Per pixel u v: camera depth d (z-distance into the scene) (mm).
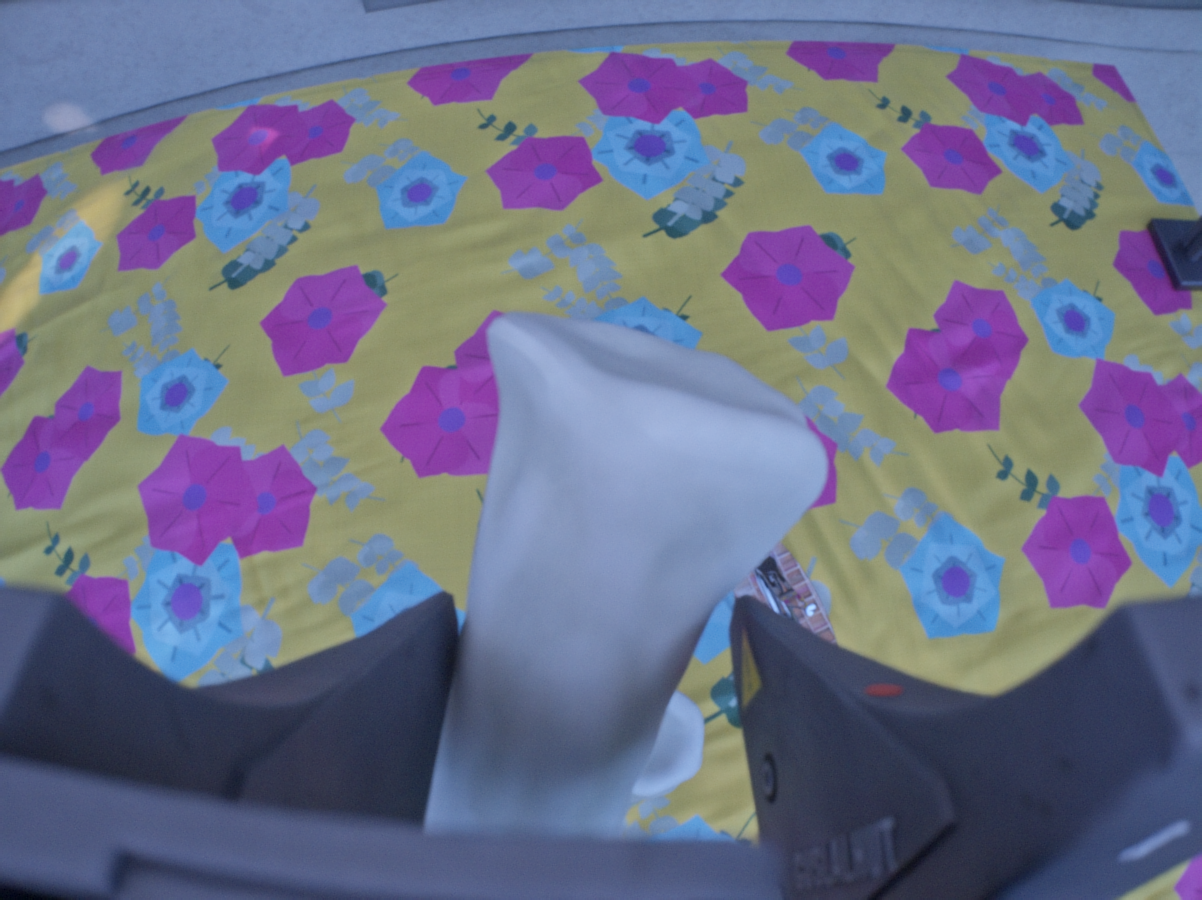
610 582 122
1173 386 434
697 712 276
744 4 599
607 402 111
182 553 427
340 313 482
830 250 481
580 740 131
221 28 565
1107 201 493
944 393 440
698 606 130
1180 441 419
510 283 483
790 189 501
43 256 527
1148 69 636
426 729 127
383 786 102
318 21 579
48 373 482
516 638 131
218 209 525
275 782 67
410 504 432
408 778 116
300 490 438
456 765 141
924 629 390
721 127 525
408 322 476
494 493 131
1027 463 421
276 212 519
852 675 93
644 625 126
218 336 482
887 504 417
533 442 122
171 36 561
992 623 388
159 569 424
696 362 150
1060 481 415
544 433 119
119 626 411
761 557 130
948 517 412
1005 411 434
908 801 66
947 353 450
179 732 52
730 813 362
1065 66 552
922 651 386
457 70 563
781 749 112
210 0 537
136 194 541
